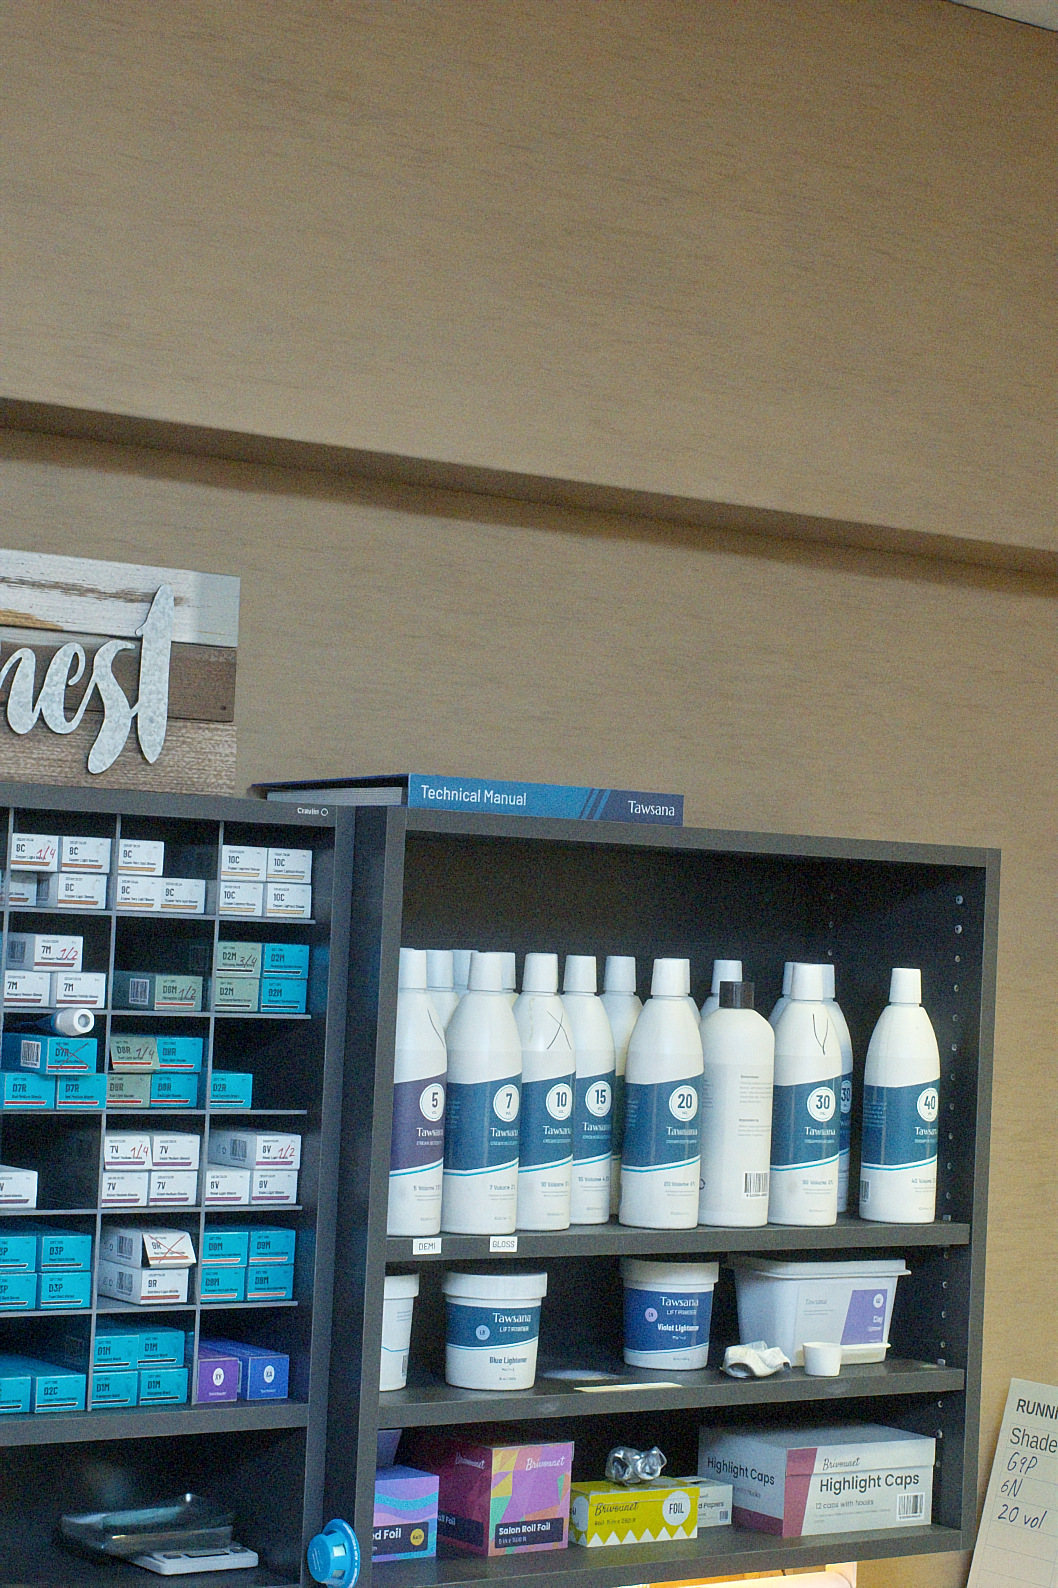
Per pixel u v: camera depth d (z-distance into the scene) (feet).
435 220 10.297
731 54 11.031
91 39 9.571
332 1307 9.721
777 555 11.856
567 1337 11.209
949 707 12.359
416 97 10.259
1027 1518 12.036
